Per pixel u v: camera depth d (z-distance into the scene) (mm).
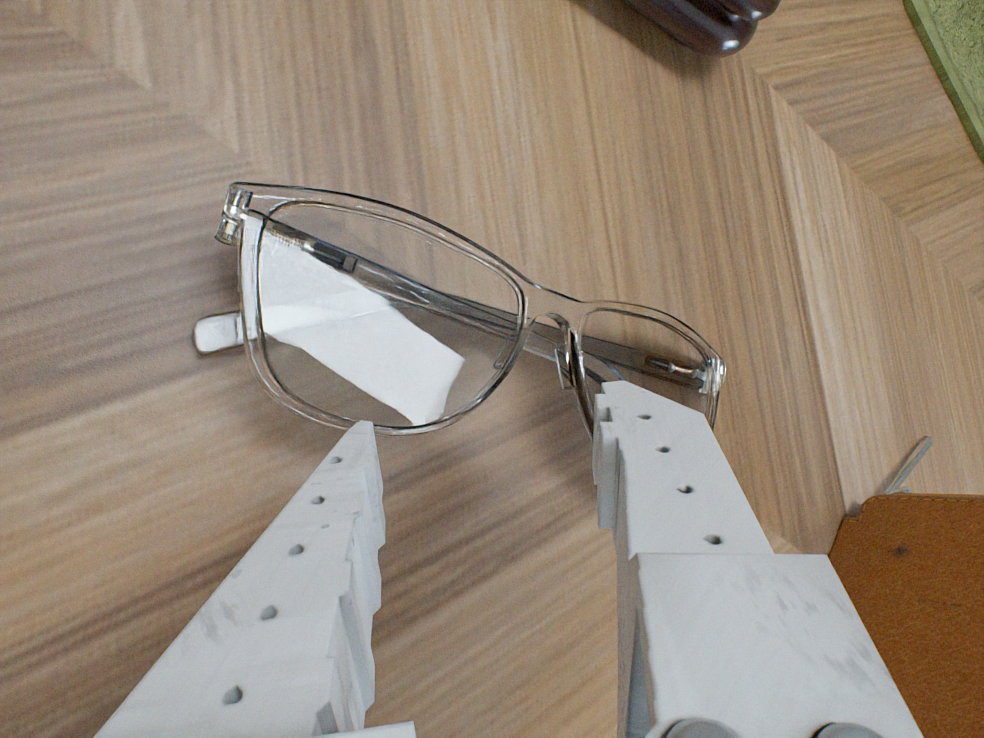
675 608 53
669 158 196
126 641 115
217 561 124
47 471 114
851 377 219
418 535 142
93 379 119
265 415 132
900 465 223
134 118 129
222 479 126
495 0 175
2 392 113
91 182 124
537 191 171
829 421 210
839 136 237
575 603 157
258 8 145
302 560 76
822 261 221
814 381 210
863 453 215
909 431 229
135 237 126
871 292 231
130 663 115
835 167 233
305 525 82
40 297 117
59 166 122
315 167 145
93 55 128
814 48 238
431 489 145
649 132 193
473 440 152
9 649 108
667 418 100
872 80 253
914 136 260
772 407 199
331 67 150
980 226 273
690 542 73
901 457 224
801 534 196
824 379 212
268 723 57
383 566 138
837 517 205
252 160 139
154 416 123
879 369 226
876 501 200
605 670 158
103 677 113
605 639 160
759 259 207
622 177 186
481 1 173
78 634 112
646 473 86
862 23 256
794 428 202
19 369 114
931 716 149
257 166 139
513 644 149
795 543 194
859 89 248
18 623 109
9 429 112
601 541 164
